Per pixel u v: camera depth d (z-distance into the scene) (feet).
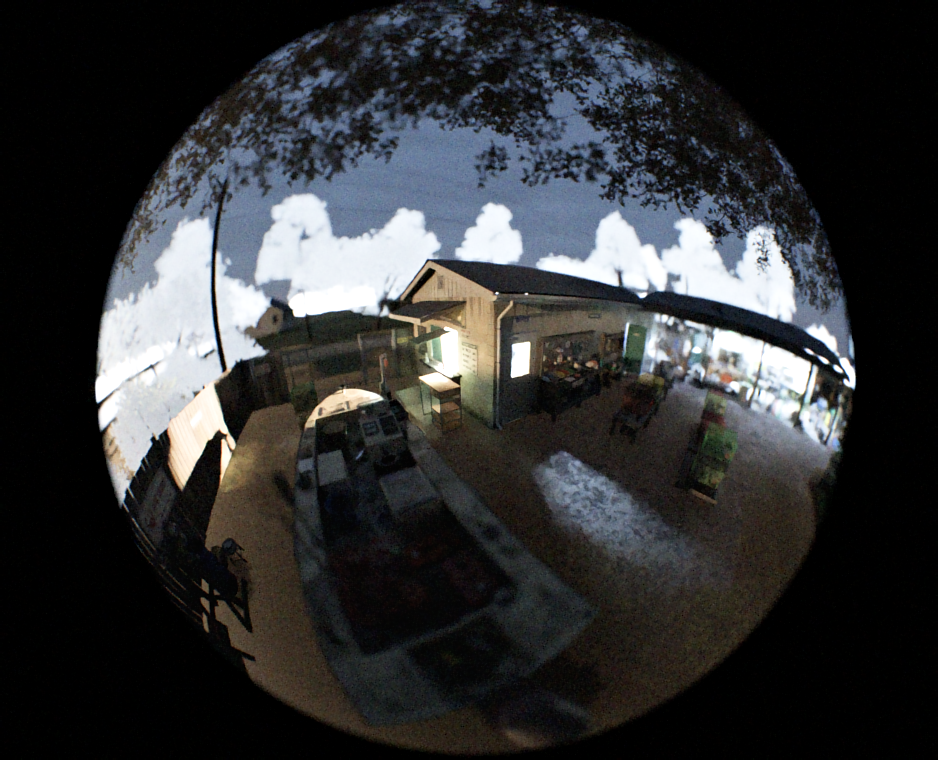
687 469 9.613
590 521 8.581
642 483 10.100
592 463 12.418
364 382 25.769
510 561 4.701
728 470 8.480
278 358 18.215
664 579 4.604
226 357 18.640
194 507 4.102
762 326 12.408
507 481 11.684
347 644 2.034
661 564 5.327
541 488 11.016
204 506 5.053
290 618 3.131
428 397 21.903
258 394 17.458
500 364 15.288
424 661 2.293
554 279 20.337
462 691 1.528
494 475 12.170
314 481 6.932
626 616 3.835
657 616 3.217
